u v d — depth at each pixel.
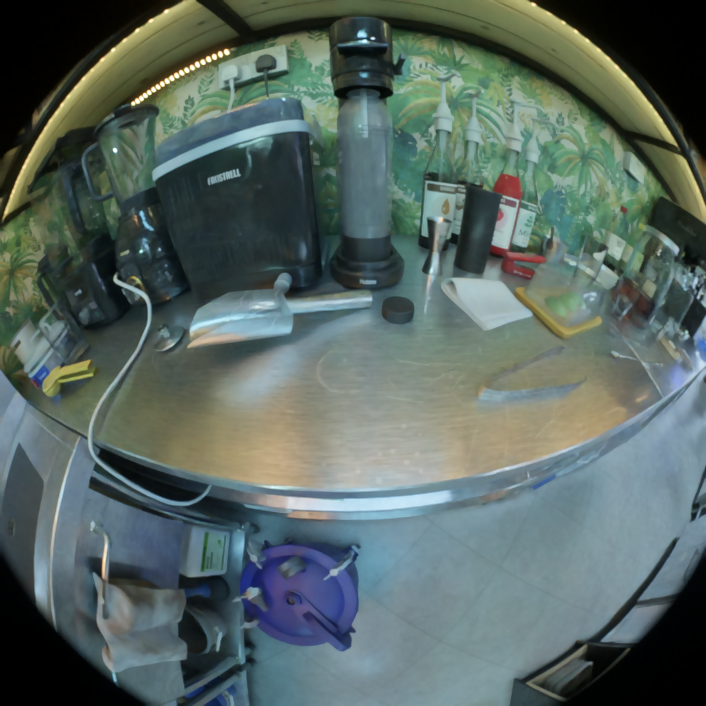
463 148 0.378
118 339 0.302
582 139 0.220
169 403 0.203
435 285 0.349
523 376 0.212
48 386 0.163
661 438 0.596
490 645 0.275
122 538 0.167
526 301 0.306
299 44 0.161
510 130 0.246
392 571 0.621
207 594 0.360
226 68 0.161
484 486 0.415
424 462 0.161
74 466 0.128
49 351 0.202
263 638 0.375
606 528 0.453
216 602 0.389
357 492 0.155
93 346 0.298
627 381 0.183
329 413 0.196
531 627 0.268
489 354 0.238
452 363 0.231
